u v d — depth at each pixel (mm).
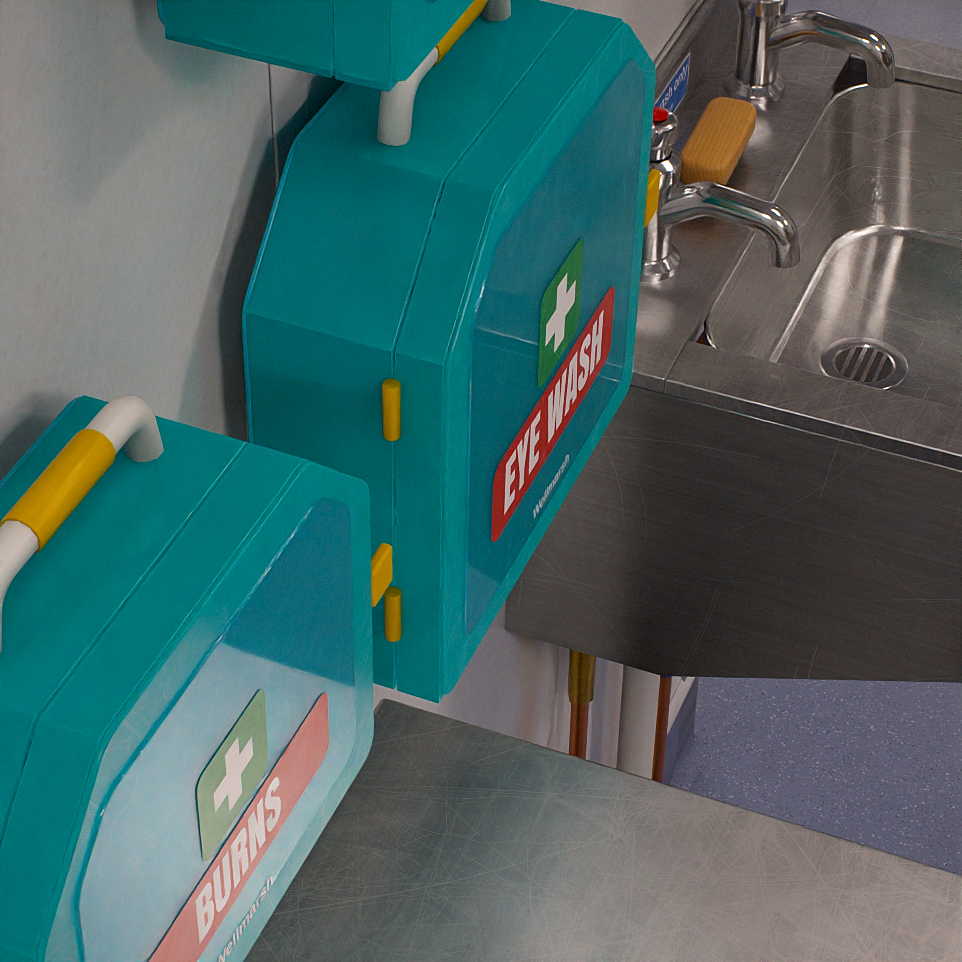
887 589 1491
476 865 1214
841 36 1658
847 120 1761
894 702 2532
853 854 1222
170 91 948
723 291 1551
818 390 1449
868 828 2394
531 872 1211
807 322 1729
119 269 946
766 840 1229
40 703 818
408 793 1252
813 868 1214
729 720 2509
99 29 878
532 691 1782
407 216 1061
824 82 1731
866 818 2405
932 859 2364
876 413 1432
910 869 1214
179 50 946
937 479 1420
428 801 1247
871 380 1675
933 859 2364
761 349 1670
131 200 940
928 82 1750
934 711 2522
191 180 988
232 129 1013
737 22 1789
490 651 1637
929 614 1490
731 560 1528
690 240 1572
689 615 1574
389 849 1222
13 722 803
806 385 1453
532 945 1175
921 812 2412
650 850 1223
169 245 984
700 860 1218
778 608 1538
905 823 2400
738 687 2547
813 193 1734
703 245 1568
